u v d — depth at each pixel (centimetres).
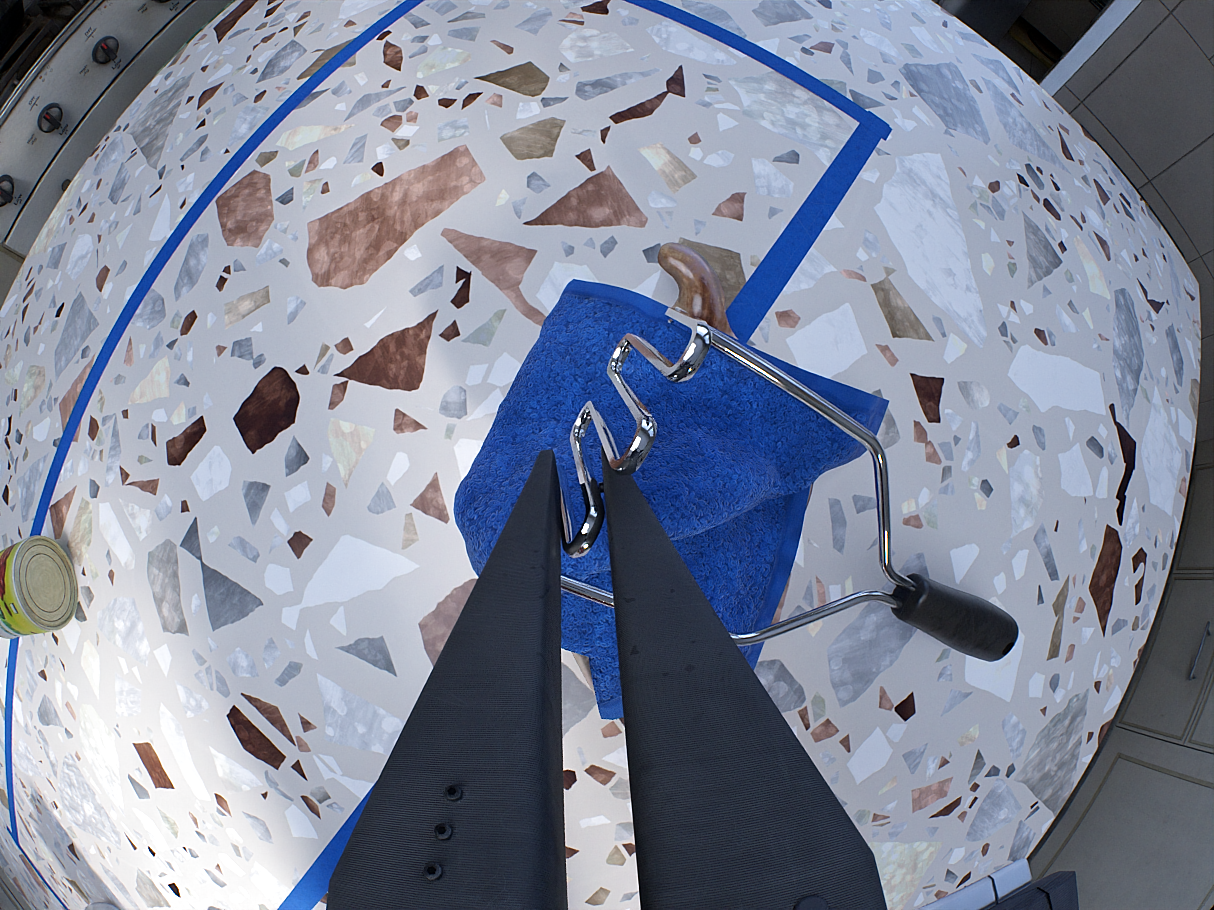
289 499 27.2
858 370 28.9
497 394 28.3
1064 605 27.2
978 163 31.8
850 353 29.0
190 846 23.1
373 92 31.2
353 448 27.7
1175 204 57.1
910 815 25.2
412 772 6.7
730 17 33.0
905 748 25.9
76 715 23.9
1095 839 61.2
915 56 33.5
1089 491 28.3
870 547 27.6
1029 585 27.4
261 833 23.9
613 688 22.4
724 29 32.6
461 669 8.4
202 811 23.8
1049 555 27.7
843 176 30.8
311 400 28.0
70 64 24.9
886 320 29.4
